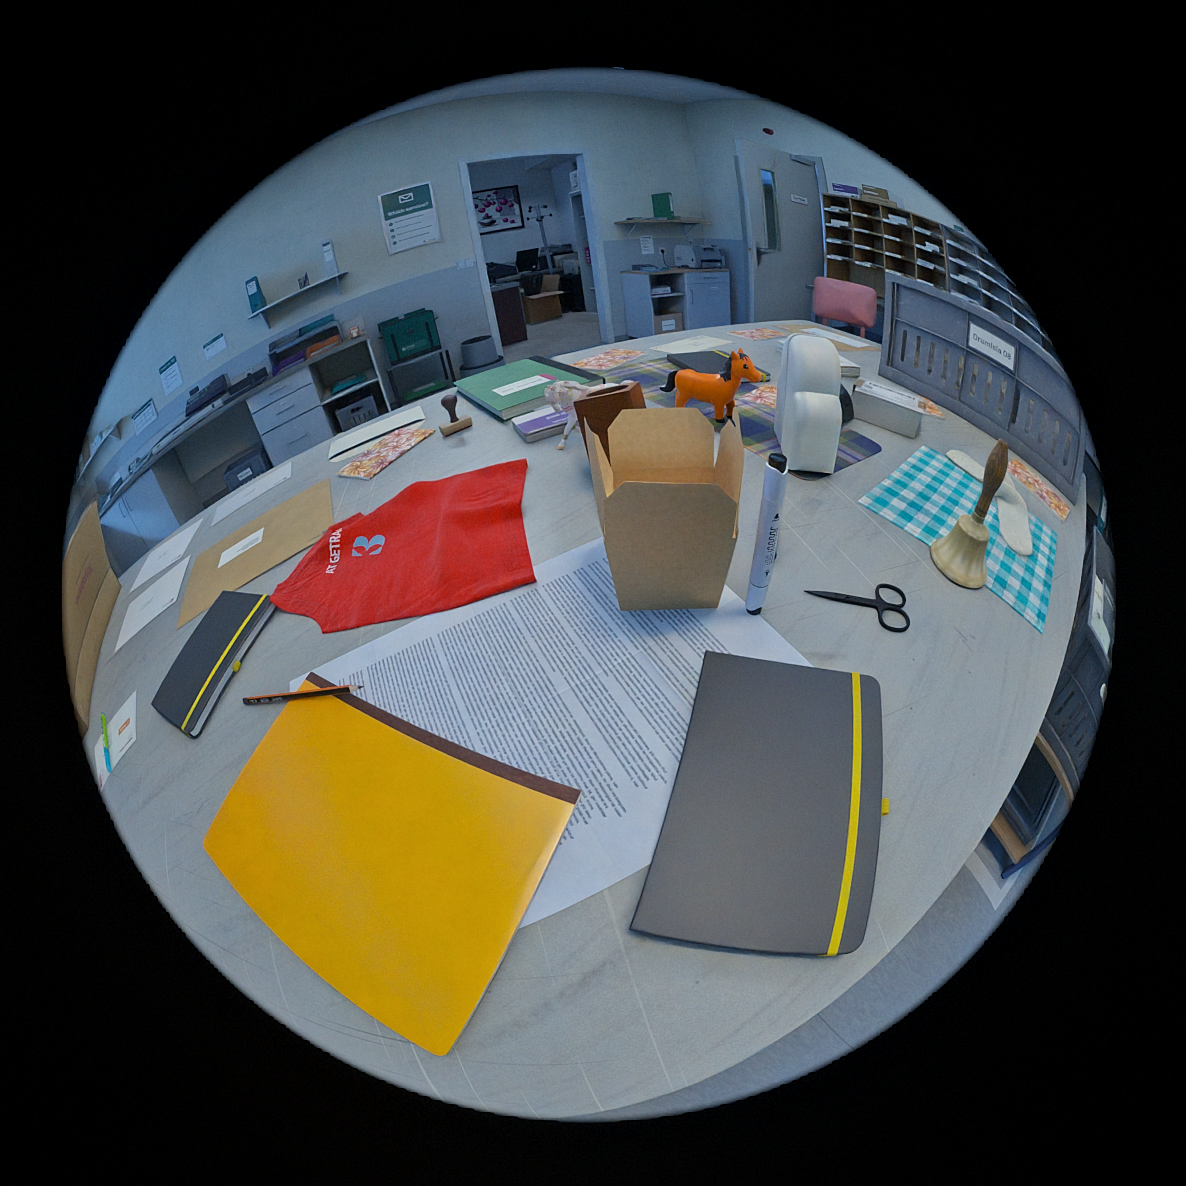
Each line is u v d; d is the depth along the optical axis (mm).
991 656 293
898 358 758
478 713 338
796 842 222
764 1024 149
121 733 328
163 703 350
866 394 606
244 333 2278
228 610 455
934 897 174
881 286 2275
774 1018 150
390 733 324
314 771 301
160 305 1439
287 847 250
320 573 498
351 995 168
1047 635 286
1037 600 319
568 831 265
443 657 383
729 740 281
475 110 1780
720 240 3411
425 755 308
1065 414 363
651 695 333
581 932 215
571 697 340
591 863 247
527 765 303
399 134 1699
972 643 309
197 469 2624
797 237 2384
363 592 459
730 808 247
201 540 664
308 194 1748
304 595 471
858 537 430
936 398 705
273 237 1865
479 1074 134
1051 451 488
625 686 341
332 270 2235
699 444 382
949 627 327
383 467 687
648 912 208
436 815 273
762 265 2481
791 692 298
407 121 1594
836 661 328
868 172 1490
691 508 288
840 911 183
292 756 311
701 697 308
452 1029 160
